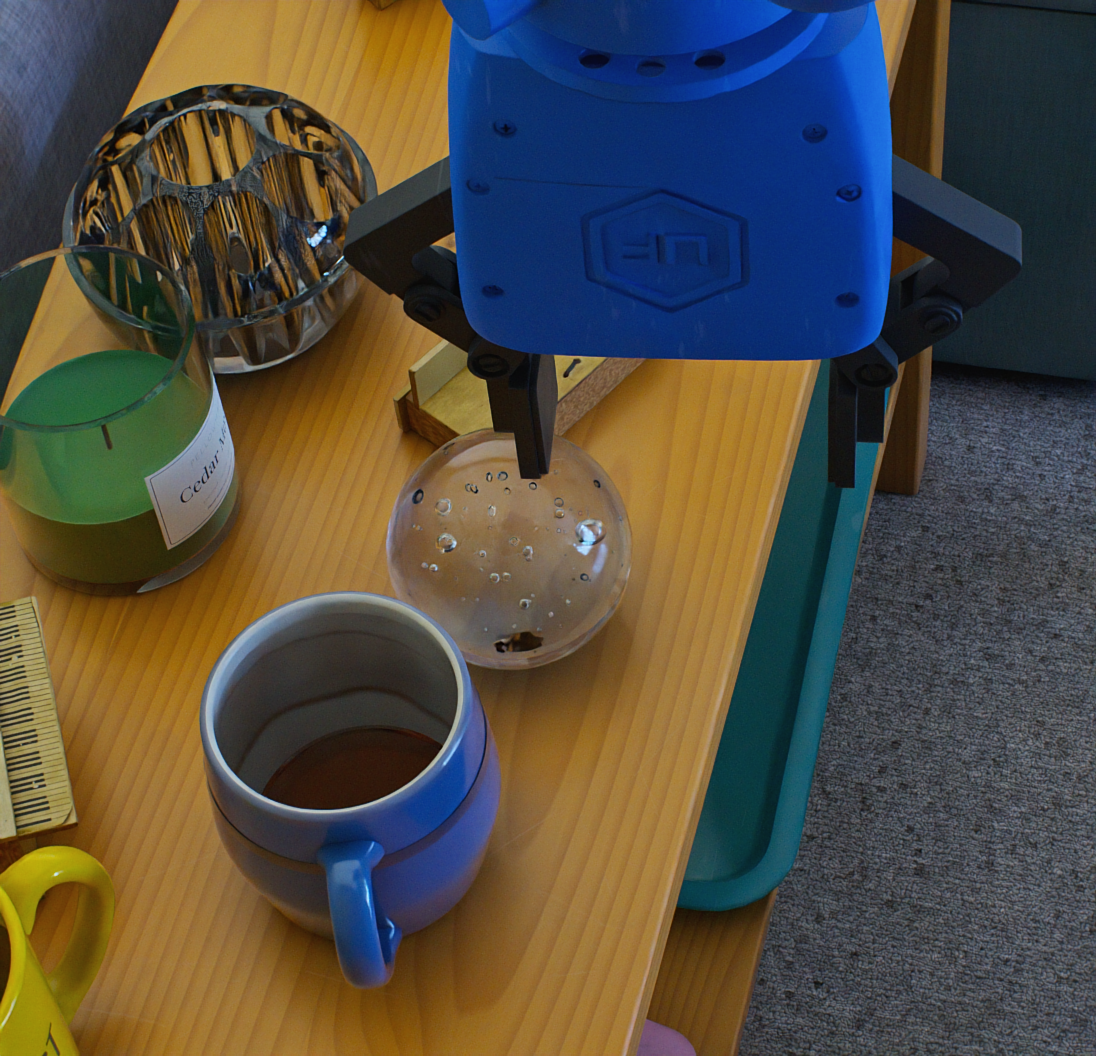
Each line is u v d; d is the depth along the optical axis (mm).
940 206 635
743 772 1376
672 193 604
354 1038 825
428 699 854
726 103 581
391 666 848
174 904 857
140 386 937
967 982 1521
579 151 596
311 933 848
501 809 869
